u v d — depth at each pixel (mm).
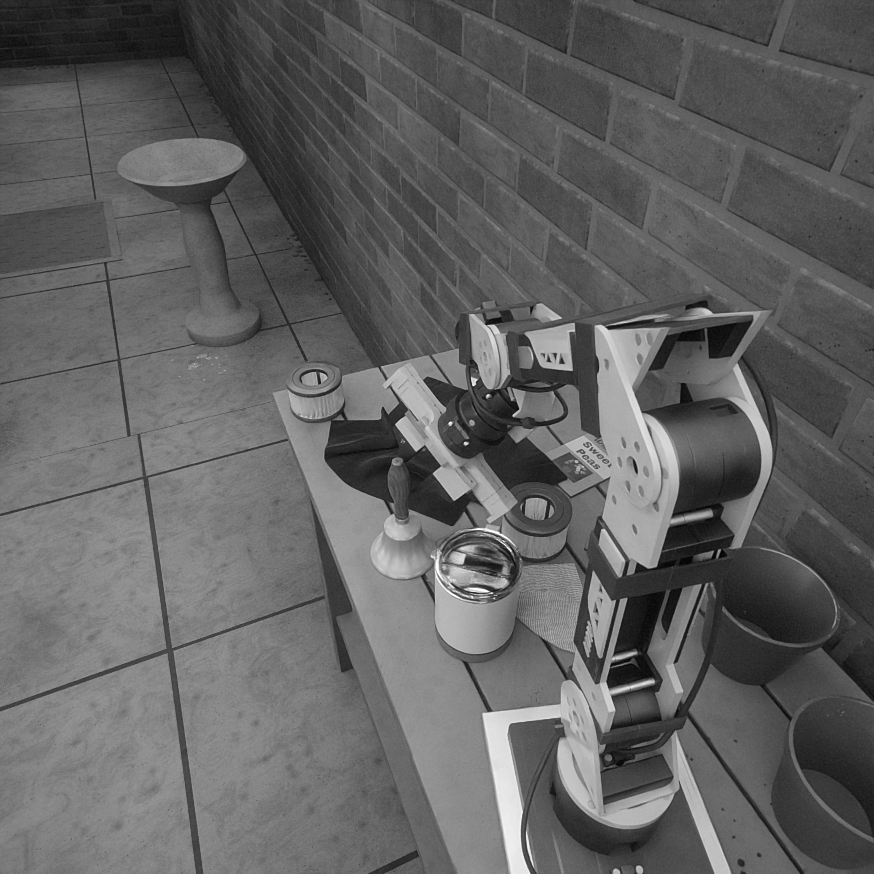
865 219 592
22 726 1447
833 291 636
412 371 714
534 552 831
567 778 548
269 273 2885
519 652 738
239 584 1706
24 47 5040
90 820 1313
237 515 1877
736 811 624
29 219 3234
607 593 423
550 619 759
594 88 877
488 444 667
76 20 5054
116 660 1555
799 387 700
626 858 568
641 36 780
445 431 680
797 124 627
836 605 662
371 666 1305
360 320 2419
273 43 2524
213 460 2040
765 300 712
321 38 1953
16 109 4408
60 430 2138
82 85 4813
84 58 5204
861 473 663
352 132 1903
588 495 911
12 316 2621
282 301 2717
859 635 719
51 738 1428
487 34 1090
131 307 2676
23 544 1803
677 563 459
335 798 1337
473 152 1241
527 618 760
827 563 727
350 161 1997
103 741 1422
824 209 624
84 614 1645
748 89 666
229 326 2463
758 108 661
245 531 1834
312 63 2103
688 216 782
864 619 706
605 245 941
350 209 2141
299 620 1631
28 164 3743
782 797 595
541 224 1086
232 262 2953
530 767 620
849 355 638
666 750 534
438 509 890
